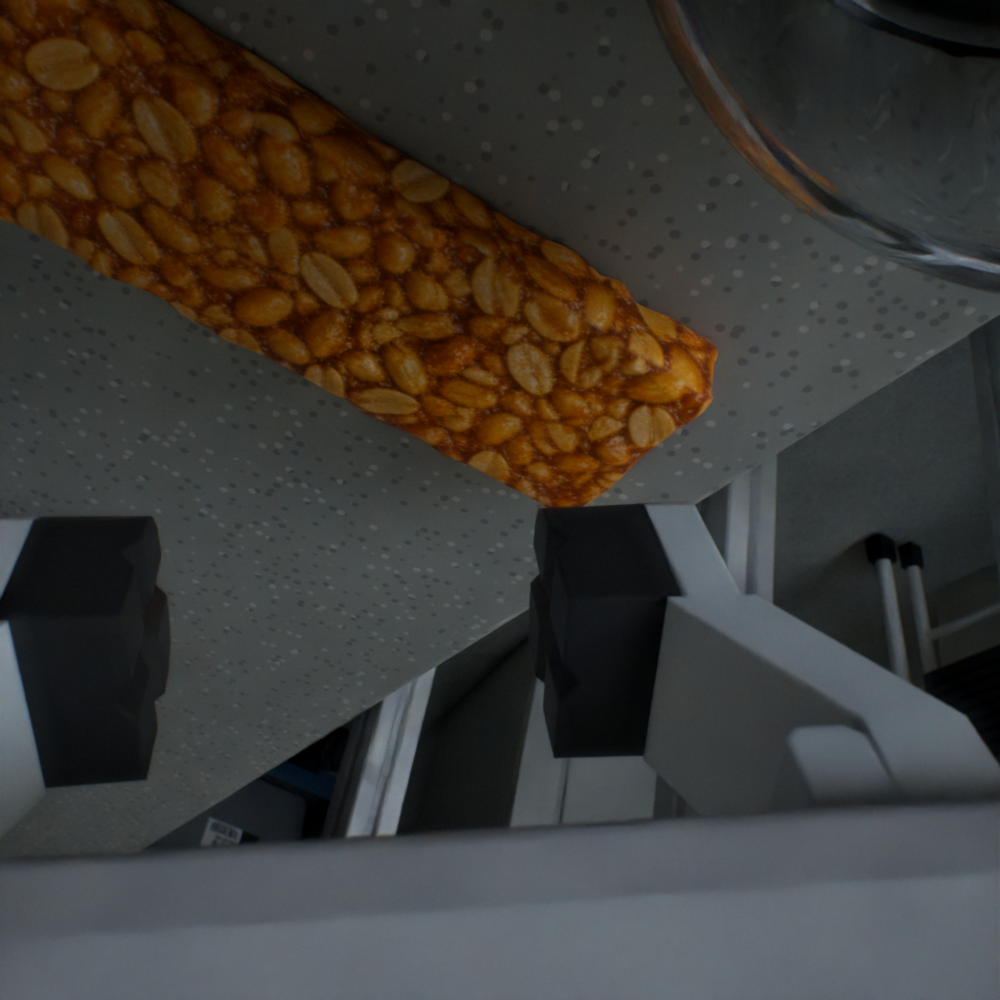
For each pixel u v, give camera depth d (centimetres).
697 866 5.7
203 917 5.3
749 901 5.5
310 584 26.5
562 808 178.7
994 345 106.6
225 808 221.3
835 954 5.3
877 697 8.0
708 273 17.5
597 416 18.3
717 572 9.5
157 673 10.3
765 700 8.5
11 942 5.1
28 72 15.1
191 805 38.8
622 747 10.0
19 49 14.8
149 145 15.7
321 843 5.8
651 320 17.7
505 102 15.8
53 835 43.7
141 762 9.4
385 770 84.5
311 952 5.1
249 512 24.6
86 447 23.8
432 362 18.0
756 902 5.5
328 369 18.5
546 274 16.9
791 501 161.4
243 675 30.6
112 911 5.3
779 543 169.2
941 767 7.5
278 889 5.5
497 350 17.5
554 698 9.9
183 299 17.8
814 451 152.7
